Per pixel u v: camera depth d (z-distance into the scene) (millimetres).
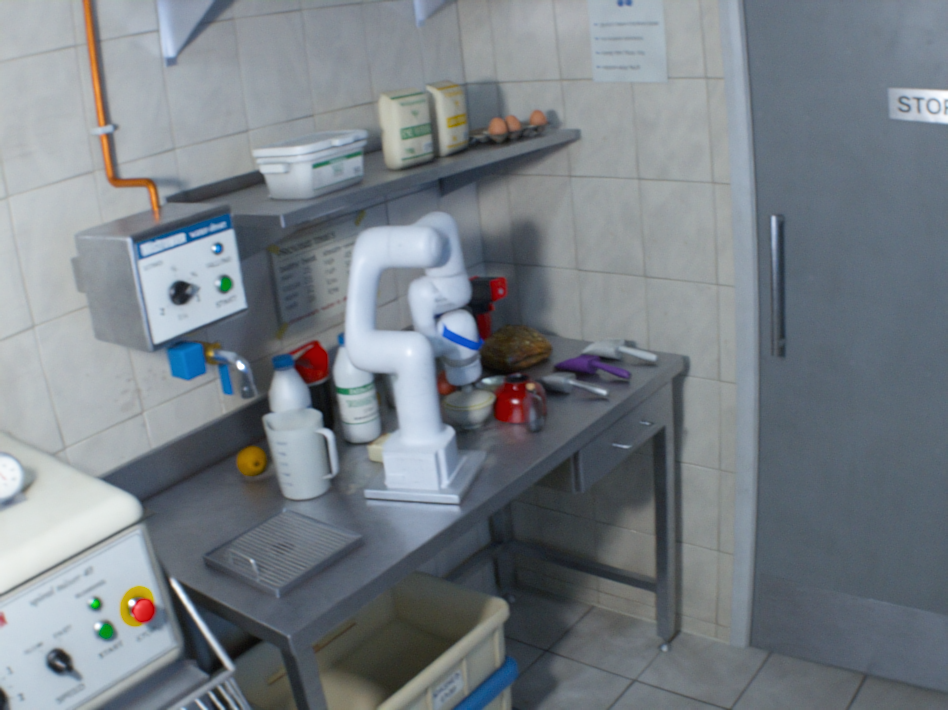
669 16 2139
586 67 2329
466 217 2661
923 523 2161
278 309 2171
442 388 2247
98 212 1757
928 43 1781
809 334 2206
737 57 2061
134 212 1825
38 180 1637
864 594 2329
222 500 1884
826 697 2360
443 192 2543
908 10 1781
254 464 1939
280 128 2094
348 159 1823
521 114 2499
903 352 2065
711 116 2170
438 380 2259
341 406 2063
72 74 1653
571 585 2977
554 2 2314
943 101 1804
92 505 1215
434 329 1929
